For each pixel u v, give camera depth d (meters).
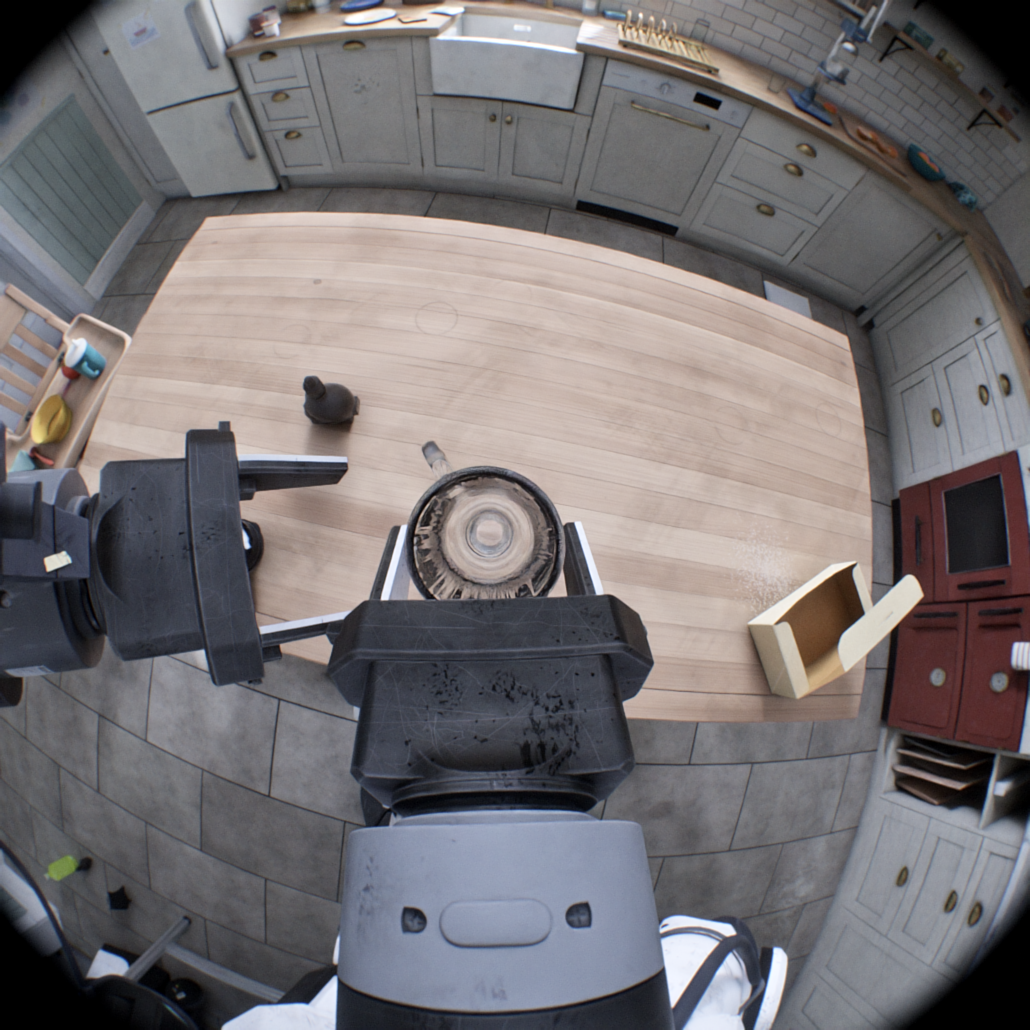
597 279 0.638
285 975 0.934
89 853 0.932
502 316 0.605
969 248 1.008
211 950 0.912
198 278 0.592
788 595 0.543
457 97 1.253
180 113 1.122
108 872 0.927
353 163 1.615
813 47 0.915
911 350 1.492
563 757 0.103
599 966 0.052
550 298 0.621
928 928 0.599
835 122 1.031
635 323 0.623
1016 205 0.924
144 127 1.172
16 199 0.785
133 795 1.067
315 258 0.612
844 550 0.567
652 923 0.067
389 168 1.648
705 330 0.634
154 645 0.121
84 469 0.496
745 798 1.282
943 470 1.283
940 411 1.311
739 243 1.723
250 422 0.538
